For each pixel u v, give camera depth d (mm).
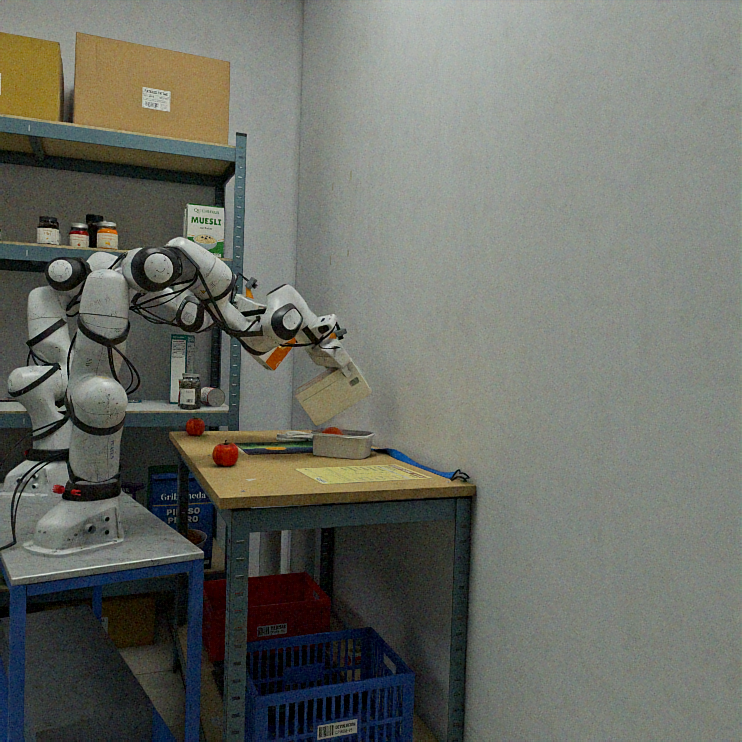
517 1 1568
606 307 1273
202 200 3135
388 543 2196
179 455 2461
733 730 1004
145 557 1520
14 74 2438
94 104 2520
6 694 1875
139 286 1631
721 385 1035
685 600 1090
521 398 1523
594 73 1317
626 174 1231
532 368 1486
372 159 2392
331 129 2828
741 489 1000
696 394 1078
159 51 2603
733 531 1011
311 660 2261
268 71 3220
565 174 1394
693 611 1075
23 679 1380
